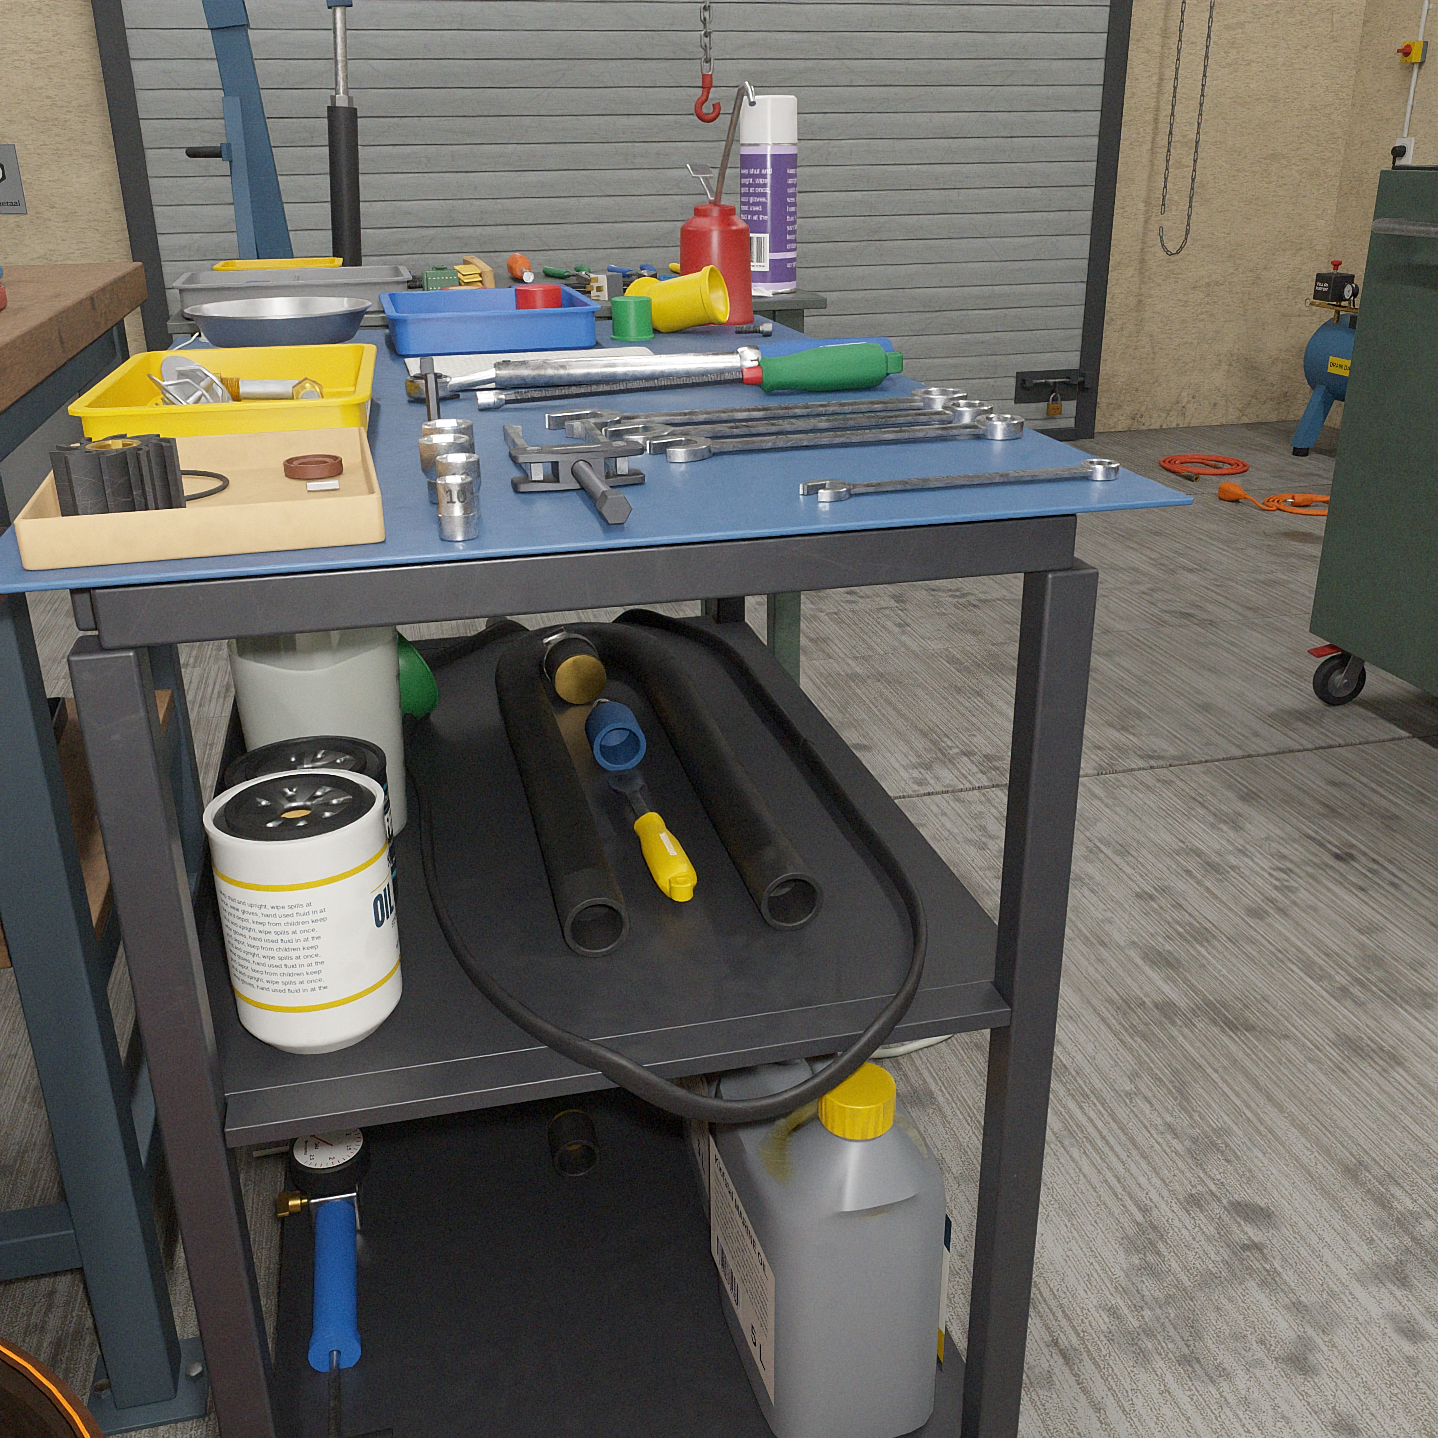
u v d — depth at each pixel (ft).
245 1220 2.548
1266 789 7.706
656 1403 3.339
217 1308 2.512
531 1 13.598
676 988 2.766
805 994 2.741
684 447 2.555
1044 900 2.612
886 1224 2.977
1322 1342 4.184
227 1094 2.476
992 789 7.746
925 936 2.854
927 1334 3.143
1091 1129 5.091
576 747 3.869
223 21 10.745
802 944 2.911
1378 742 8.328
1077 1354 4.153
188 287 4.654
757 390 3.272
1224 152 16.050
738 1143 3.210
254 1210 4.755
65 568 1.959
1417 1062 5.435
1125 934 6.328
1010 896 2.649
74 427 13.249
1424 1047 5.523
